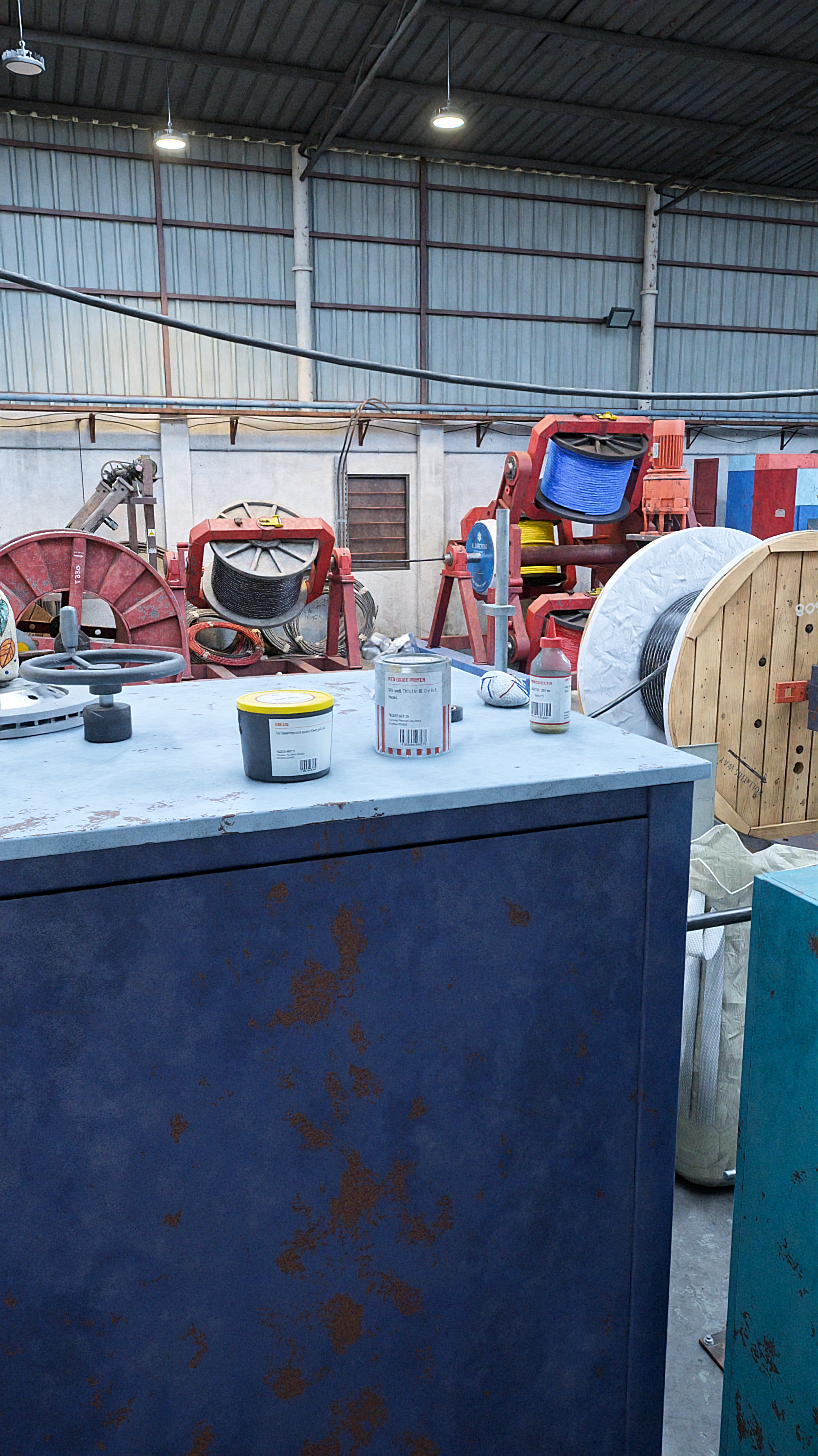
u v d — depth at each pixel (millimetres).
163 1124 1271
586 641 5906
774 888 1424
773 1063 1456
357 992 1328
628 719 6079
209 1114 1289
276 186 11856
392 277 12504
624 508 11052
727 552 6096
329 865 1282
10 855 1129
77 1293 1274
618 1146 1525
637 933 1464
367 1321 1430
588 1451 1619
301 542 10262
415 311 12599
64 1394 1294
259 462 12111
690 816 1452
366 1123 1370
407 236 12473
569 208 13104
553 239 13109
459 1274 1469
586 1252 1542
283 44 9668
